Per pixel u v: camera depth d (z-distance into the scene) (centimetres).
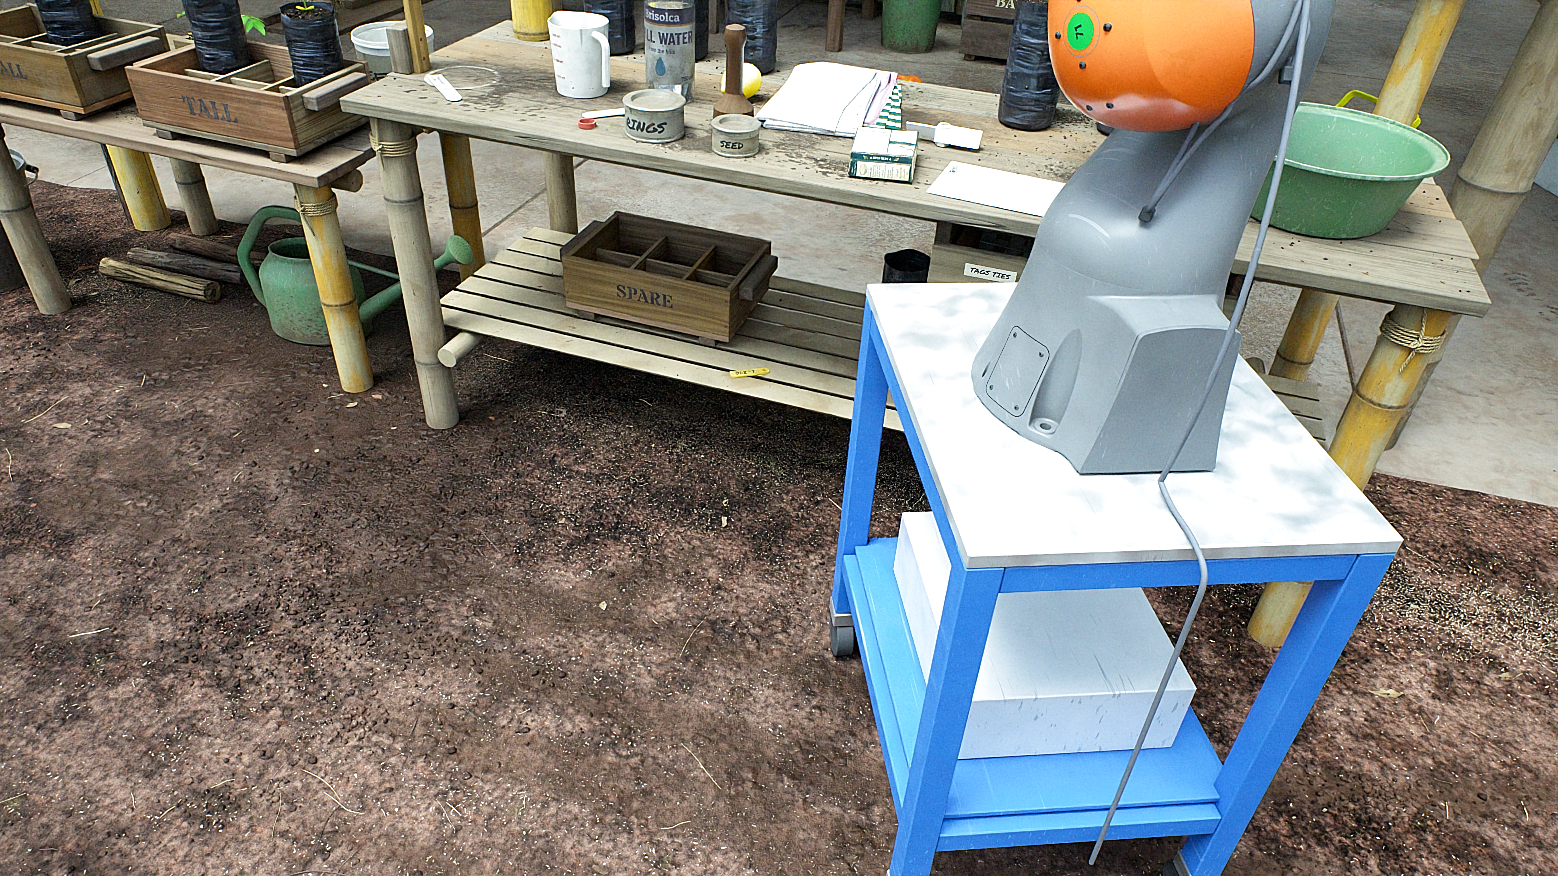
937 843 107.6
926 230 274.3
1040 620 116.2
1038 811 108.5
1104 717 110.6
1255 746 103.5
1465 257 129.1
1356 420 134.9
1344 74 409.3
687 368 177.5
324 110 177.5
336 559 164.0
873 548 139.6
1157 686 109.3
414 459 185.4
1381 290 122.4
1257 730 103.1
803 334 188.6
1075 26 76.1
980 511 87.1
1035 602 118.5
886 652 124.7
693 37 156.9
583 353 179.9
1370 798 136.7
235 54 184.7
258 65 188.2
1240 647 157.5
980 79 383.5
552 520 174.0
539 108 156.9
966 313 114.8
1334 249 129.0
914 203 135.5
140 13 400.2
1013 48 153.9
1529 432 209.2
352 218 264.0
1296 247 129.0
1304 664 95.5
